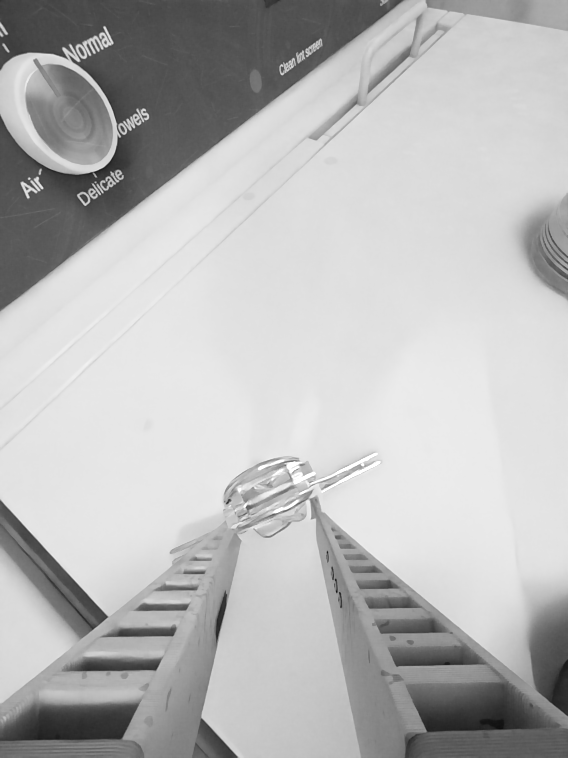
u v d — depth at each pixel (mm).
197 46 224
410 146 284
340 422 176
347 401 181
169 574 84
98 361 202
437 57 355
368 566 91
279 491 115
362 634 63
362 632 63
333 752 120
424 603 71
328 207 254
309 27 288
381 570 87
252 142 292
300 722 124
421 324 201
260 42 258
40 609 146
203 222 255
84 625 153
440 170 267
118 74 196
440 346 193
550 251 199
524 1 422
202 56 229
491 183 257
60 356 207
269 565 148
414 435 171
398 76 355
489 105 307
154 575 148
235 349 200
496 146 278
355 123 305
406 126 299
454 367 187
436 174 265
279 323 207
